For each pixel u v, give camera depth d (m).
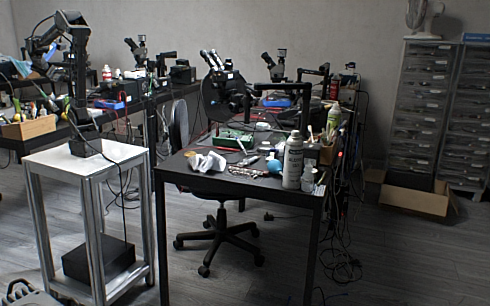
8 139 1.761
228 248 2.239
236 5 3.493
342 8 3.198
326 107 1.948
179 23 3.738
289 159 1.283
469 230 2.526
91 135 1.550
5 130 1.755
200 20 3.655
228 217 2.592
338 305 1.813
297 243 2.312
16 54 4.539
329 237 2.389
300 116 1.998
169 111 4.088
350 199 2.919
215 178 1.390
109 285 1.677
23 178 3.104
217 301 1.813
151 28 3.857
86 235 1.467
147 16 3.831
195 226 2.466
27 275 1.951
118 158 1.545
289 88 1.769
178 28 3.757
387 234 2.445
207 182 1.410
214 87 1.937
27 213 2.560
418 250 2.280
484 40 2.674
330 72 3.392
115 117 2.354
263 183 1.359
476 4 2.874
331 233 2.435
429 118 2.853
